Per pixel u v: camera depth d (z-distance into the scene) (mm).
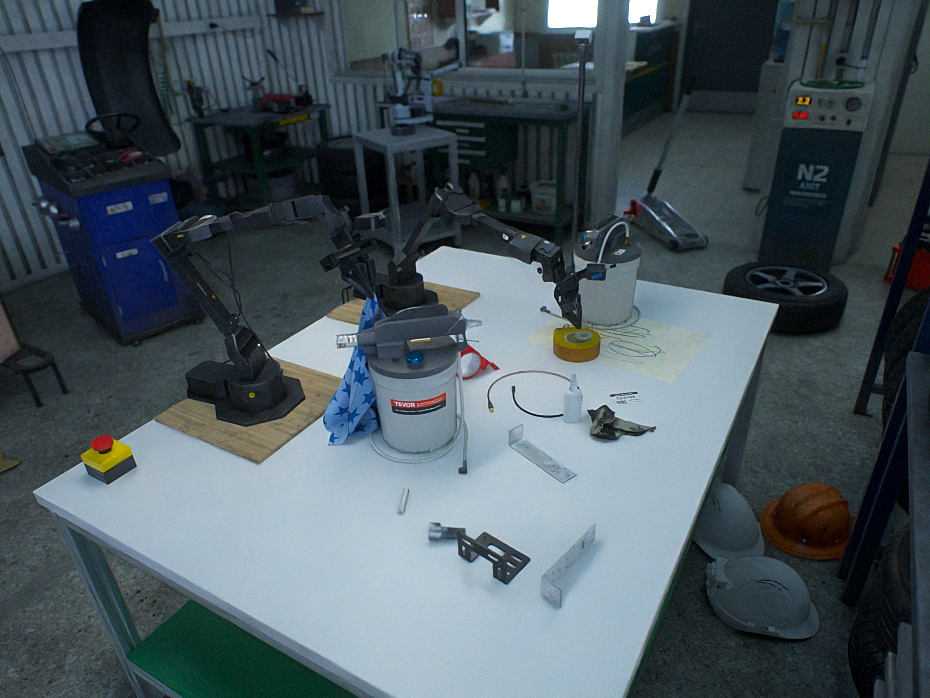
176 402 2951
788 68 3722
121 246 3268
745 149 6718
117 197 3183
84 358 3344
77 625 1920
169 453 1425
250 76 5450
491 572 1105
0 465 2591
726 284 3476
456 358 1343
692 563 2036
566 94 4423
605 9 4052
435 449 1402
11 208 4071
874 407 2717
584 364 1687
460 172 5038
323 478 1333
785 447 2512
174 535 1208
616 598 1049
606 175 4506
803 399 2787
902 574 1352
